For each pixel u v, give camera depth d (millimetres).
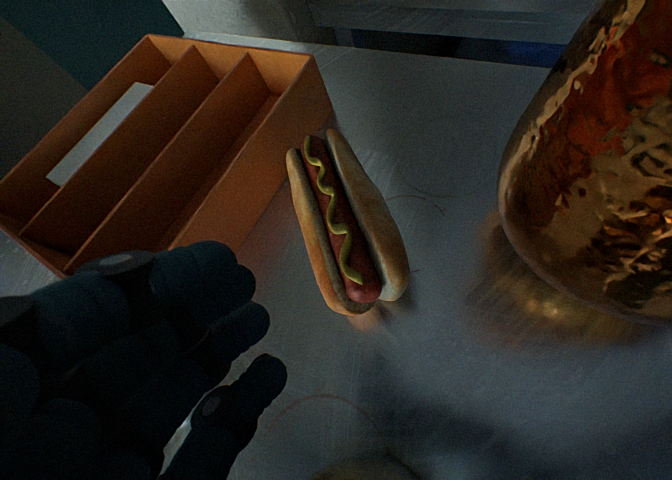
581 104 109
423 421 186
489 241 223
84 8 1357
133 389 66
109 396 61
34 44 1267
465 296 211
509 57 1205
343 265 188
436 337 204
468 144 263
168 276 60
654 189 98
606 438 163
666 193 96
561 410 172
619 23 93
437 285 218
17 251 352
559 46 1167
